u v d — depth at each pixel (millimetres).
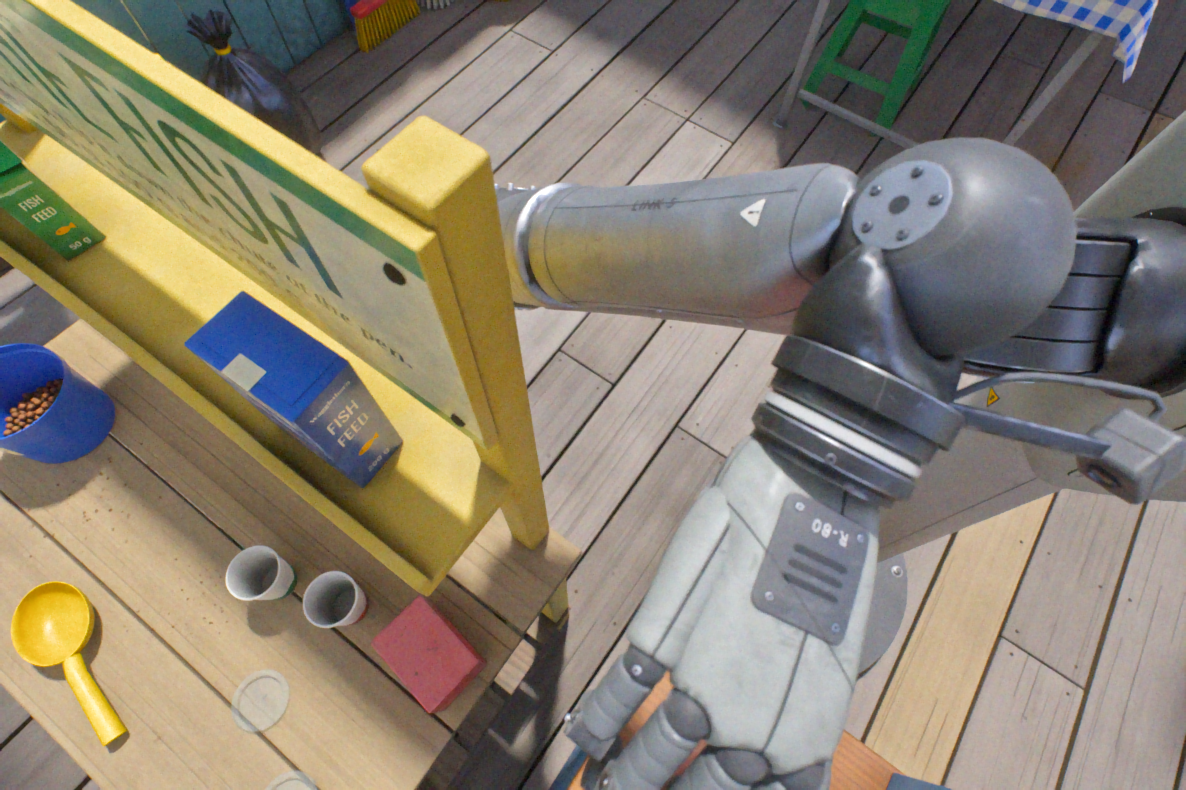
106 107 348
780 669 197
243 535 805
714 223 264
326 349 418
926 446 205
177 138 310
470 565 794
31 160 679
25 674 734
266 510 819
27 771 1356
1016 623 1516
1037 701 1444
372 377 576
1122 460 224
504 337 349
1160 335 383
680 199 287
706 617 204
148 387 892
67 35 290
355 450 484
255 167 271
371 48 2347
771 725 194
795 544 206
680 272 283
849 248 214
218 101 263
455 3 2486
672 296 299
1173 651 1501
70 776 1352
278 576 712
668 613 204
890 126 2191
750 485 216
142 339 588
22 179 557
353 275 304
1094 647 1498
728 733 194
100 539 800
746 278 254
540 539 795
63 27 284
